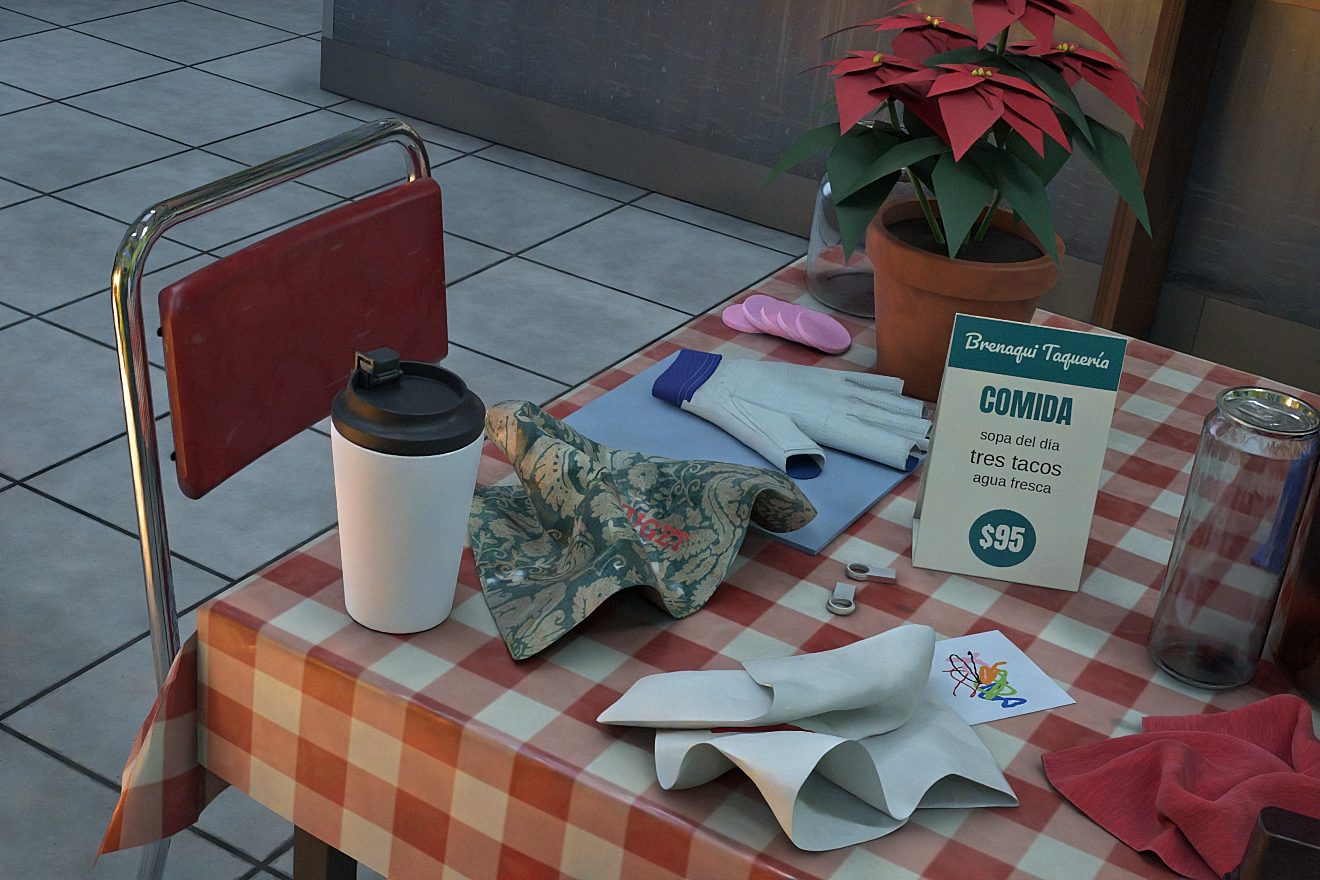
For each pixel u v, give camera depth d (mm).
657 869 982
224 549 2581
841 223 1328
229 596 1109
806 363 1487
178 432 1435
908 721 1054
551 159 4122
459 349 3226
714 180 3928
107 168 3804
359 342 1617
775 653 1117
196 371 1423
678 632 1125
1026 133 1260
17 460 2735
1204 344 3504
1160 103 3113
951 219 1274
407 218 1636
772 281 1630
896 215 1473
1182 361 1570
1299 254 3362
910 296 1406
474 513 1210
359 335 1615
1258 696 1131
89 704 2244
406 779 1053
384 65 4271
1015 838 986
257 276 1478
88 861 2004
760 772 935
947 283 1379
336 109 4282
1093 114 3469
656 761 991
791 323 1513
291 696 1082
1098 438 1189
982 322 1178
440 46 4177
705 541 1172
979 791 1017
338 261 1570
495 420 1210
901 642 1055
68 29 4602
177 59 4483
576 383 3157
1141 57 3389
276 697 1089
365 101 4334
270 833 2075
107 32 4614
